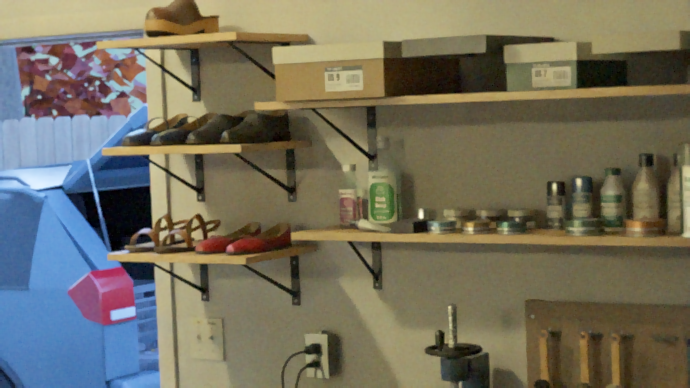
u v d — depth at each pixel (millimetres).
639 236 3312
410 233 3611
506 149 3676
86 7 4353
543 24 3601
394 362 3888
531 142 3640
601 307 3546
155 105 4225
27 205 7315
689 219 3264
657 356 3481
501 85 3671
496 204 3701
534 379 3651
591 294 3585
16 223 7318
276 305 4072
